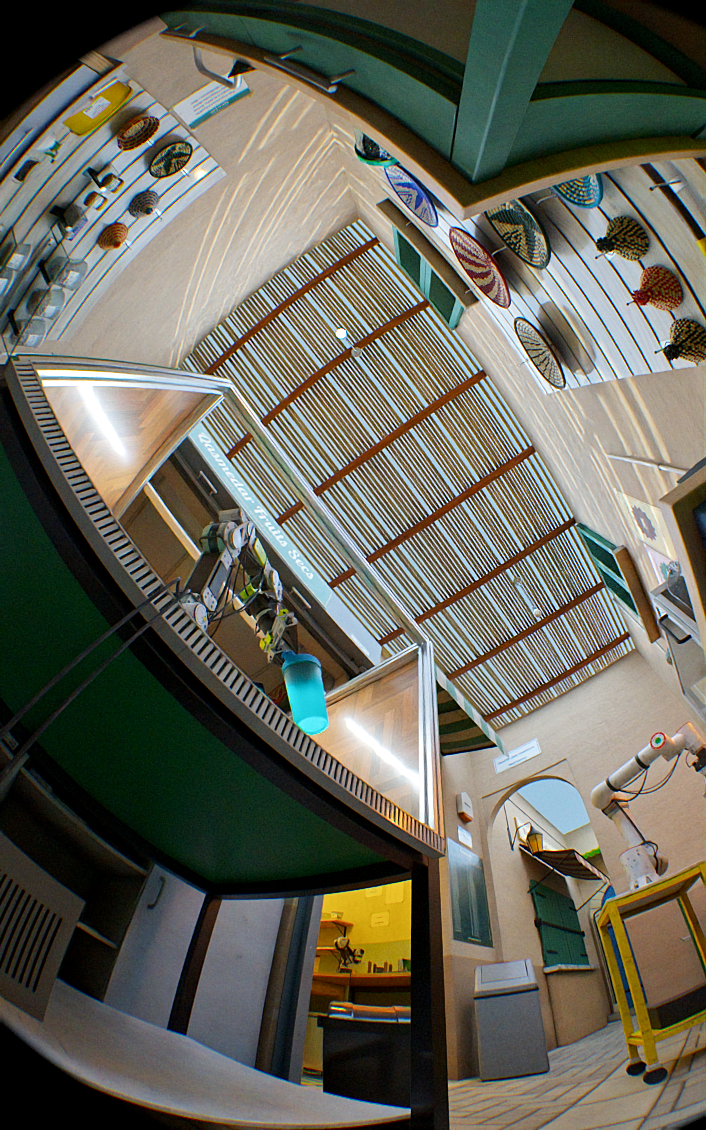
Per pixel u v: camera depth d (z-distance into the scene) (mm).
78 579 366
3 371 267
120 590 396
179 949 608
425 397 2743
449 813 2660
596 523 2463
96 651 458
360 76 140
